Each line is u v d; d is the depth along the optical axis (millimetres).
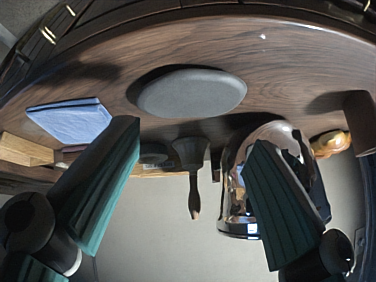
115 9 134
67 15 190
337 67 100
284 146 178
